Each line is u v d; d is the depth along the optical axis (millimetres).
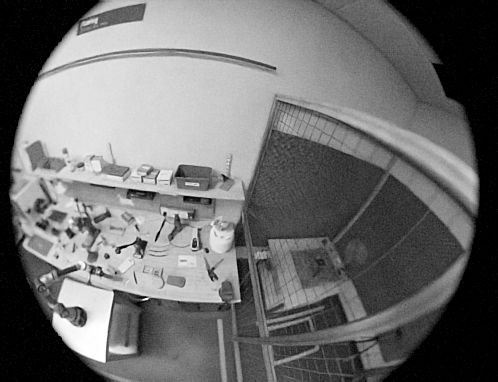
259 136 1031
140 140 912
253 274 915
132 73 627
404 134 171
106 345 415
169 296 815
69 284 574
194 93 796
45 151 675
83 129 734
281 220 1589
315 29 576
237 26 568
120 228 1054
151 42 540
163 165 1066
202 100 831
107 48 465
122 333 758
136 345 775
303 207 1503
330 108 388
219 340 1161
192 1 425
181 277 947
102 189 1065
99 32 367
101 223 1049
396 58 547
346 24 520
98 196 1102
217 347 1089
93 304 584
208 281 992
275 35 614
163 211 1252
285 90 843
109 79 599
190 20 506
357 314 1308
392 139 198
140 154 976
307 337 313
